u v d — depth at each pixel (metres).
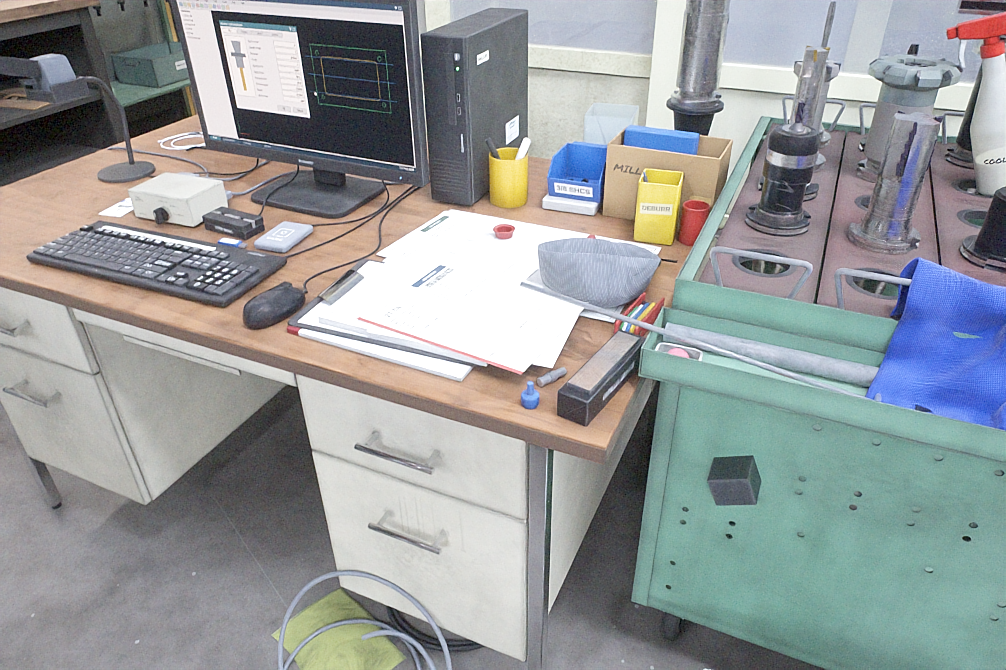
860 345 0.911
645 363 0.924
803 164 1.051
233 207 1.490
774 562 1.153
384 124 1.349
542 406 0.930
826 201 1.209
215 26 1.406
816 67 1.117
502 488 1.026
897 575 1.065
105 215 1.466
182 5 1.416
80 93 1.478
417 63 1.265
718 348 0.918
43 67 1.416
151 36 4.212
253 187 1.566
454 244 1.319
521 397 0.924
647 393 1.805
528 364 0.963
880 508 1.020
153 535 1.720
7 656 1.457
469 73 1.331
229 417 1.727
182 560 1.656
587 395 0.883
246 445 1.984
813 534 1.092
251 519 1.758
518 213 1.442
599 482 1.482
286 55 1.367
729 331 0.972
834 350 0.923
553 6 3.727
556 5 3.718
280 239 1.320
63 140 3.597
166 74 3.915
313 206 1.455
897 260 1.028
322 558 1.656
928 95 1.182
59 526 1.747
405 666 1.429
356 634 1.488
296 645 1.469
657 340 1.000
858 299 0.939
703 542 1.196
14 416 1.603
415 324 1.051
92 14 3.856
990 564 0.990
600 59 1.899
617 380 0.936
